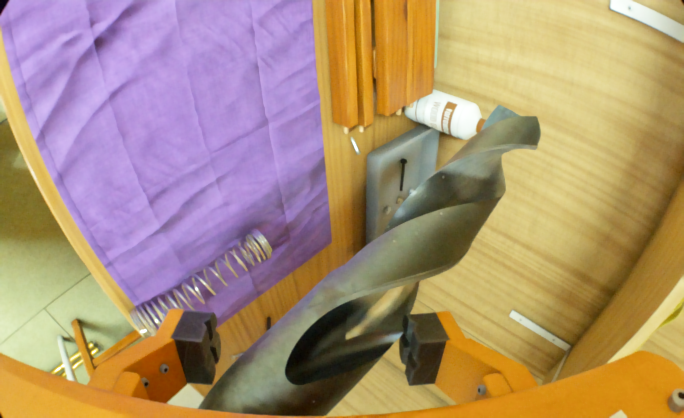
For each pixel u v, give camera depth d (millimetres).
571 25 362
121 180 274
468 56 519
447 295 891
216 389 87
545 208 557
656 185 368
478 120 488
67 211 240
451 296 881
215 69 298
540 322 686
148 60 244
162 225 329
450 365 91
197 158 325
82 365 1015
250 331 518
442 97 509
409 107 508
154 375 77
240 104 338
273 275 499
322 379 89
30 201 699
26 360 789
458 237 120
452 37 519
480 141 145
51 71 180
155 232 325
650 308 278
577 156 463
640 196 399
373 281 104
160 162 299
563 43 387
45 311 833
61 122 206
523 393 60
